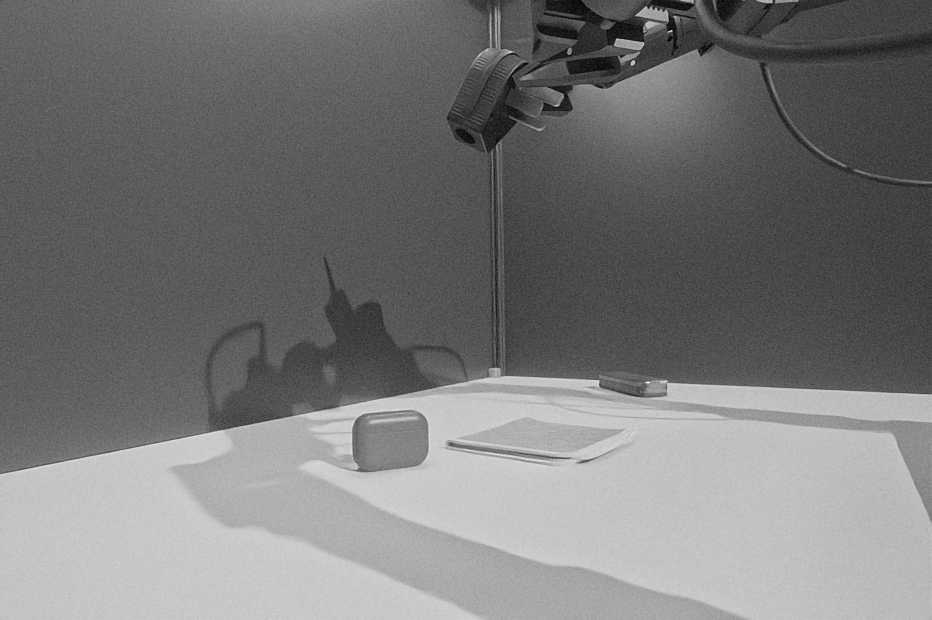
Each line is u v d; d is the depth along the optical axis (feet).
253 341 2.435
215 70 2.296
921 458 1.717
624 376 3.193
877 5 3.054
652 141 3.621
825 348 3.189
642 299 3.664
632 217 3.687
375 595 0.925
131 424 2.012
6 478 1.648
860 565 1.008
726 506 1.321
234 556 1.085
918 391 2.994
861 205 3.101
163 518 1.297
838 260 3.154
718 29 0.714
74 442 1.861
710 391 3.201
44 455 1.791
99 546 1.143
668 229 3.582
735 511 1.287
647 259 3.645
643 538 1.142
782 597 0.900
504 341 4.122
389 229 3.181
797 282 3.250
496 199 4.077
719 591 0.922
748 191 3.363
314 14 2.735
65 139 1.847
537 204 3.999
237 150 2.377
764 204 3.324
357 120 2.975
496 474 1.611
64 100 1.845
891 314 3.044
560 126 3.911
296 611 0.879
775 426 2.217
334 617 0.860
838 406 2.650
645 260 3.651
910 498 1.358
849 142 3.123
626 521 1.236
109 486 1.553
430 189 3.505
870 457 1.736
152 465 1.768
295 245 2.628
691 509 1.304
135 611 0.886
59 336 1.828
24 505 1.404
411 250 3.344
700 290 3.497
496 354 4.110
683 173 3.534
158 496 1.459
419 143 3.417
